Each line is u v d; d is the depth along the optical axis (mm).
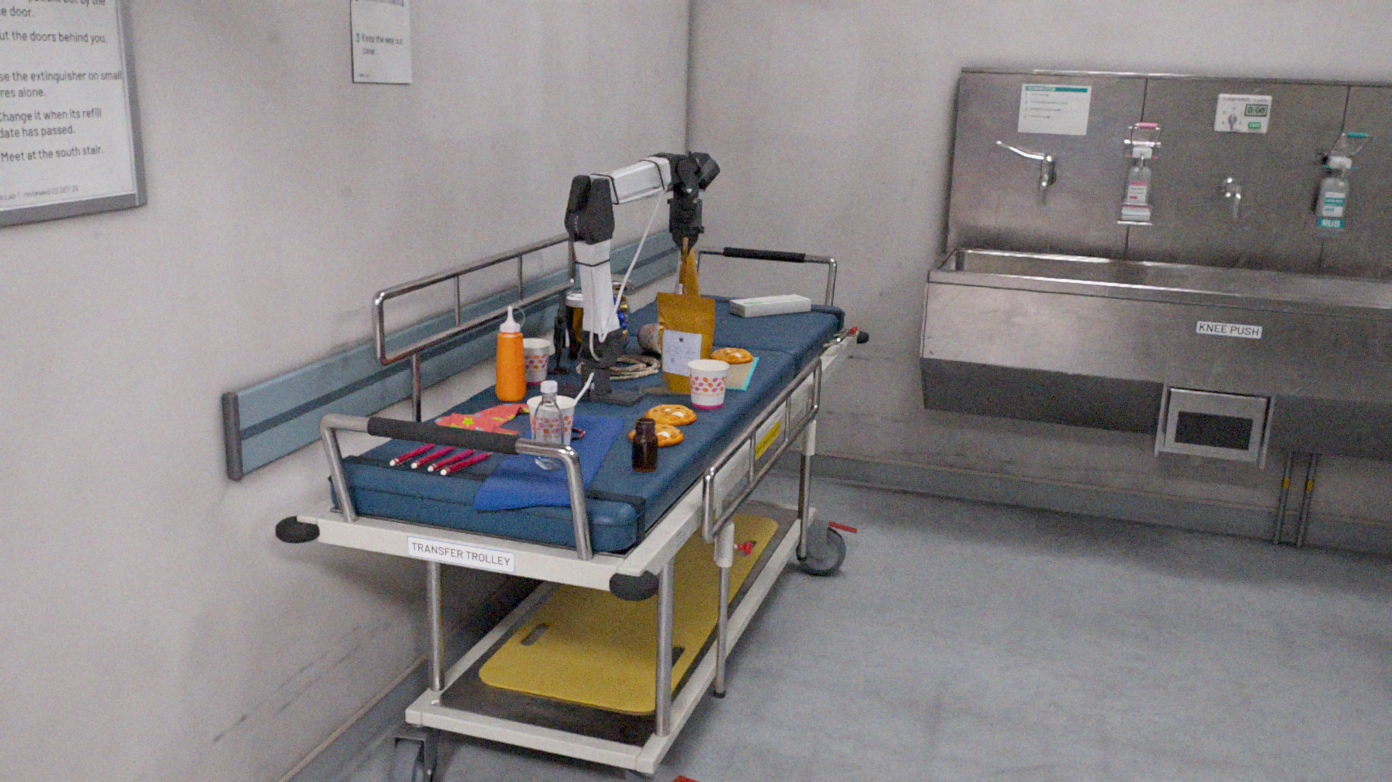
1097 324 3510
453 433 1912
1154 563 3815
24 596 1721
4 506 1671
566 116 3309
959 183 3986
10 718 1721
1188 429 3502
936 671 3095
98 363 1805
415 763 2414
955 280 3597
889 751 2730
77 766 1854
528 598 2974
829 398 4389
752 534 3401
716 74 4220
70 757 1838
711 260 4394
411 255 2619
